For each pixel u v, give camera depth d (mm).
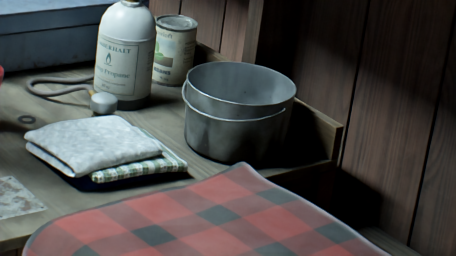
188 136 1921
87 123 1861
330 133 1953
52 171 1784
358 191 2078
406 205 1991
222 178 1660
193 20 2183
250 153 1885
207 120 1875
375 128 2031
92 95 1954
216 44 2349
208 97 1862
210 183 1644
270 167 1904
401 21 1960
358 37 2040
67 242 1433
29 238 1460
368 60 2028
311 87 2145
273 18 2111
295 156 1955
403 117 1977
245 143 1875
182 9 2425
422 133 1948
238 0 2282
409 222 1989
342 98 2085
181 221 1522
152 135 1956
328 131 1956
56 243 1437
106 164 1752
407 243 1999
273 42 2131
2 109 1966
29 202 1682
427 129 1938
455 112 1890
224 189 1629
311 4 2123
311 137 1990
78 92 2078
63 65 2185
